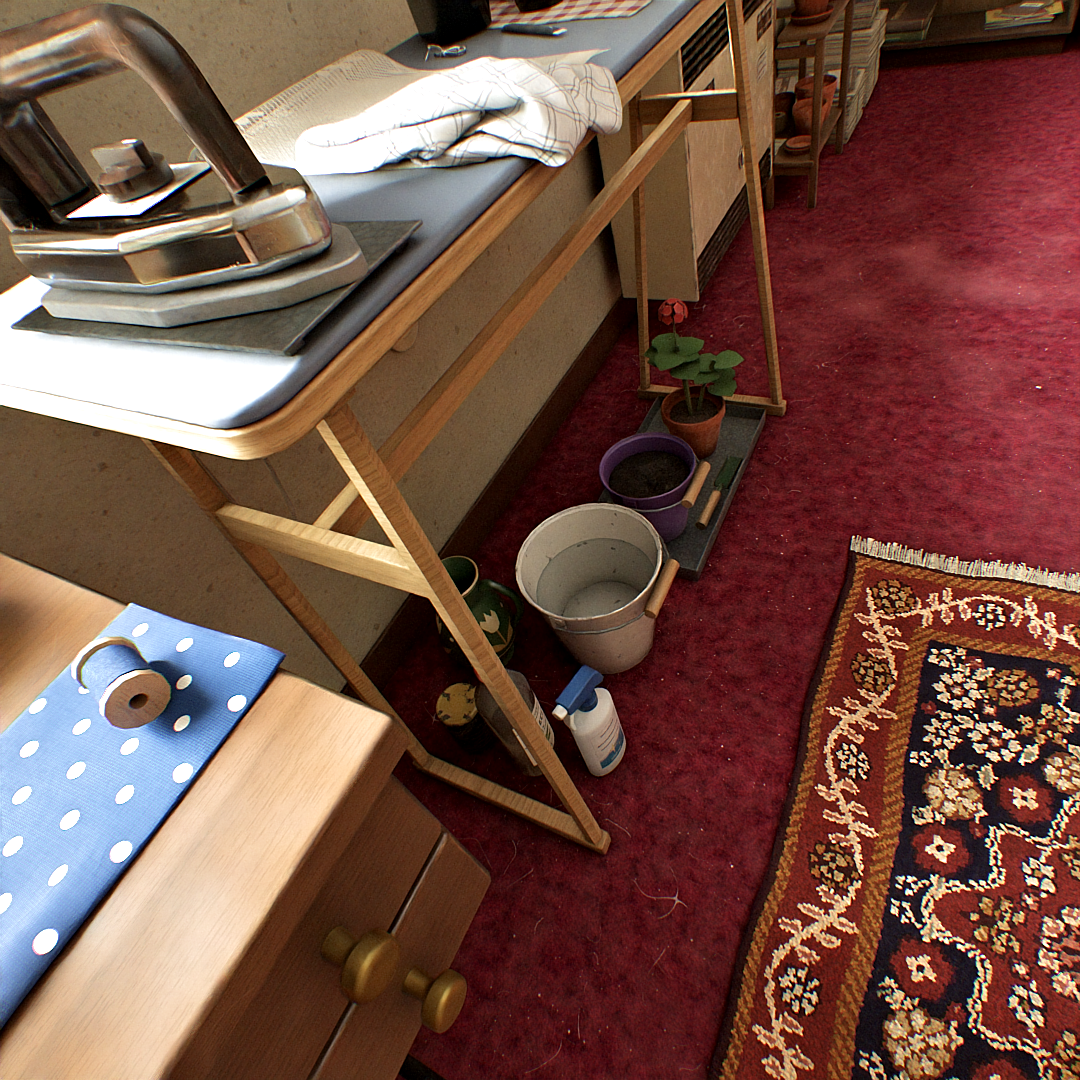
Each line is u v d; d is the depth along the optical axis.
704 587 1.240
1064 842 0.859
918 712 1.004
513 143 0.463
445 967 0.414
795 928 0.857
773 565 1.239
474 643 0.599
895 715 1.008
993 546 1.167
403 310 0.391
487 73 0.495
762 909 0.878
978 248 1.750
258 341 0.338
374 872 0.329
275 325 0.346
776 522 1.303
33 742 0.325
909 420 1.404
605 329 1.746
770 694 1.078
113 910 0.265
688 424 1.361
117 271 0.360
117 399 0.359
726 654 1.141
